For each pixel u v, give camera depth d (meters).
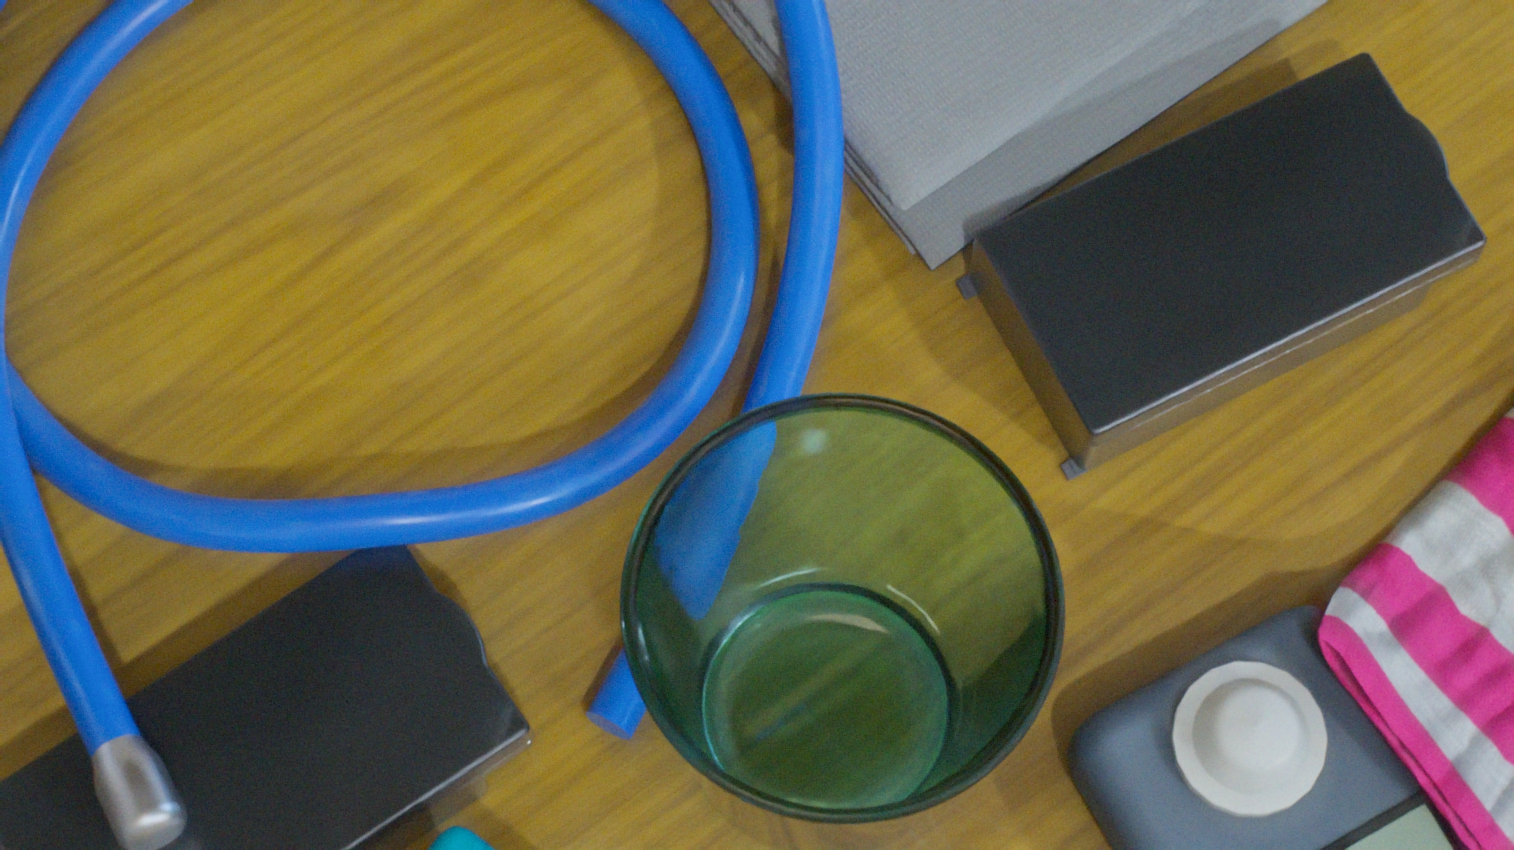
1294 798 0.622
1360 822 0.624
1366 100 0.687
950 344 0.688
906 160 0.684
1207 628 0.665
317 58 0.709
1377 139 0.684
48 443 0.655
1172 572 0.670
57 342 0.681
